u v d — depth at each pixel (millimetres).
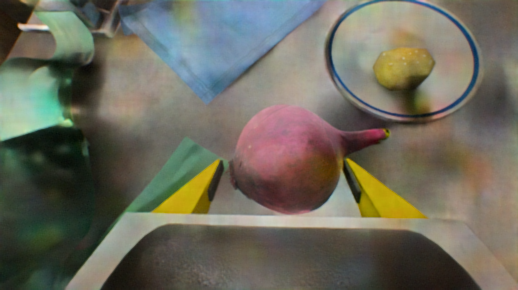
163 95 227
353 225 68
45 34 270
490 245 161
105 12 255
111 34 252
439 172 179
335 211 178
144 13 242
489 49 208
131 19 239
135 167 206
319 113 205
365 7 219
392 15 217
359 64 208
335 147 137
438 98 186
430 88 192
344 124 199
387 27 217
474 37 195
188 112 218
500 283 50
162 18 245
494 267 54
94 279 57
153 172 203
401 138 191
